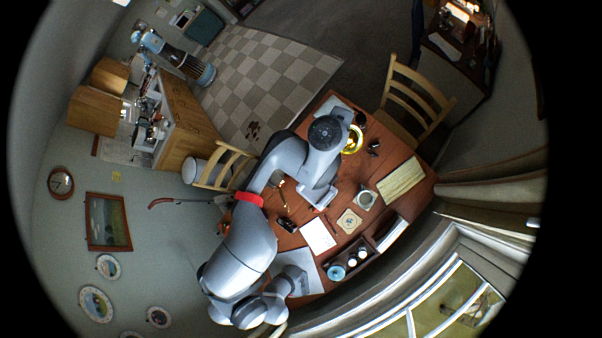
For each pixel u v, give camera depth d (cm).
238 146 217.2
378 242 57.0
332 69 173.9
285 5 241.4
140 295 55.0
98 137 111.4
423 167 60.4
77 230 45.5
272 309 45.1
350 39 168.8
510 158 8.3
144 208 114.9
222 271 25.3
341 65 169.3
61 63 33.7
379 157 72.6
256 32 257.5
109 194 91.4
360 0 169.4
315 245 77.8
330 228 77.1
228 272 25.2
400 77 134.2
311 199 75.0
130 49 231.8
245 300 26.9
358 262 65.3
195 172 161.2
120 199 97.0
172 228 123.8
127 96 207.3
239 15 274.9
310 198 75.4
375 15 155.4
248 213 32.2
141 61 231.5
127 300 44.3
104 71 142.0
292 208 89.1
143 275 69.2
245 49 258.8
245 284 25.8
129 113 196.2
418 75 55.9
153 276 74.8
